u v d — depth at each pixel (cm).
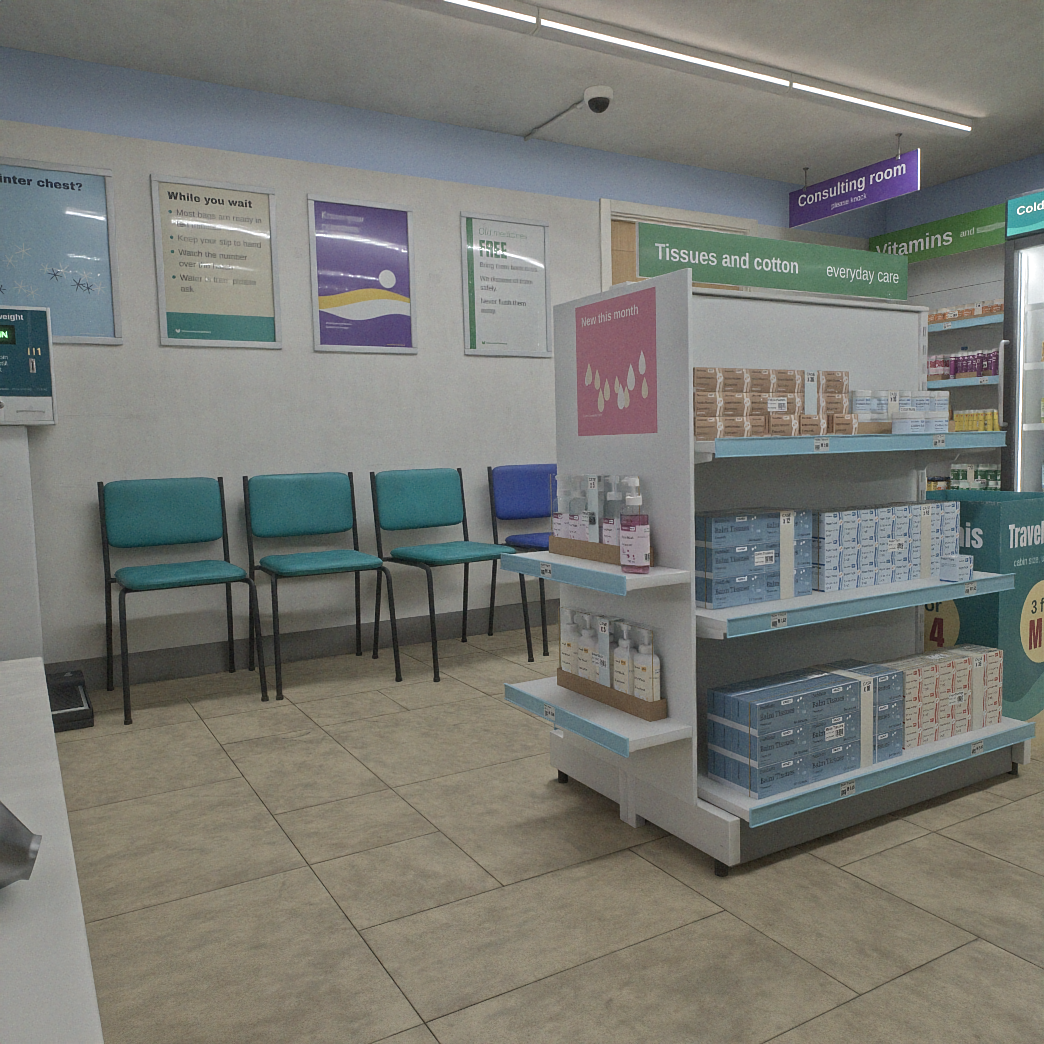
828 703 189.5
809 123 407.2
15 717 141.7
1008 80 363.7
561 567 190.1
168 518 337.8
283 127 359.6
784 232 501.0
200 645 354.7
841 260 229.8
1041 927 158.3
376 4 287.9
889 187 430.3
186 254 343.8
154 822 213.9
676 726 181.6
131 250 334.4
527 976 147.8
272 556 346.3
